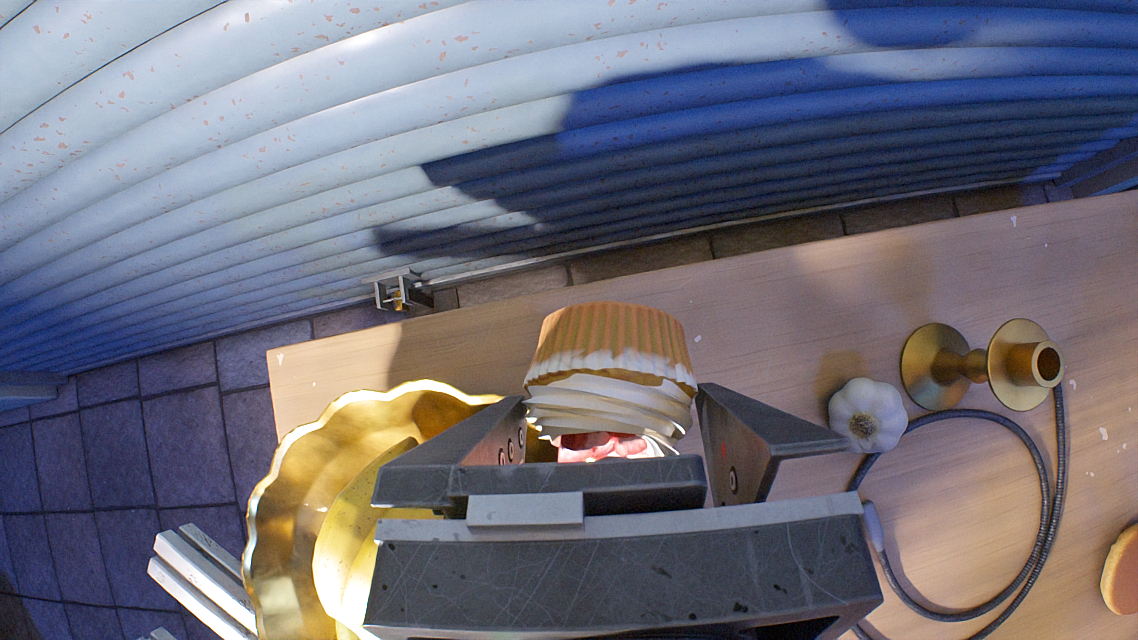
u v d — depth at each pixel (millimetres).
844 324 326
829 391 324
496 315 348
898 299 323
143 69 282
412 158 523
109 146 359
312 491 273
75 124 301
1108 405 298
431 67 376
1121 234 305
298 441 259
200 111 355
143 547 1155
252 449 1140
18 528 1215
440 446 131
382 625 88
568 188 714
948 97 542
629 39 400
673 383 178
